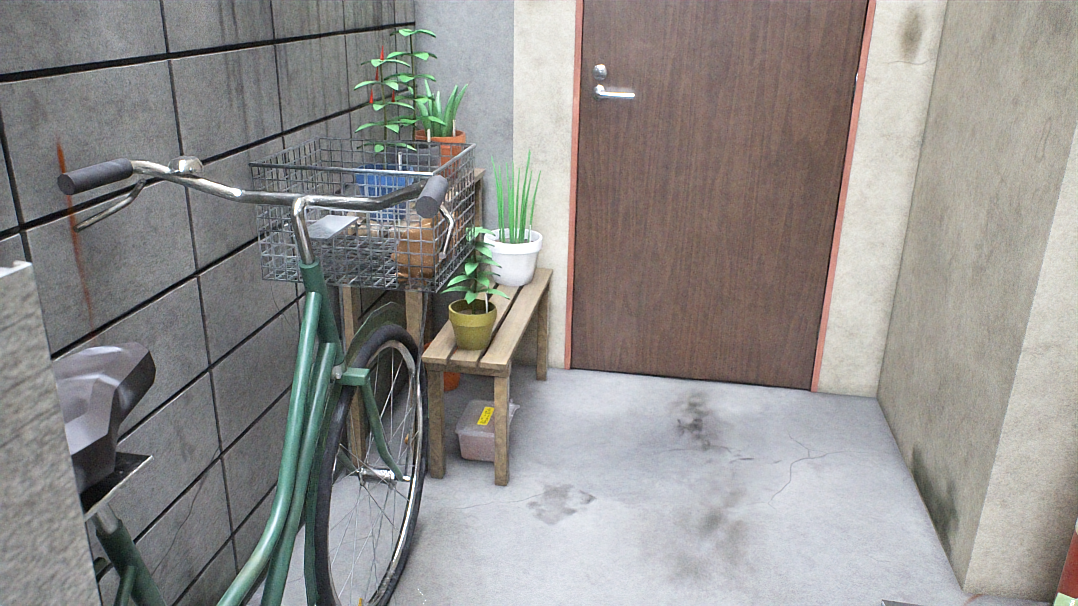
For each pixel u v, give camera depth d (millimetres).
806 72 2601
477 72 2775
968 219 2146
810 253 2794
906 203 2686
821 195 2722
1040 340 1752
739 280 2868
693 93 2680
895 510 2296
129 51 1358
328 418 1526
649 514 2258
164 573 1572
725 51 2620
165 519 1561
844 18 2530
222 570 1785
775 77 2621
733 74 2640
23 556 601
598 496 2332
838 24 2538
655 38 2642
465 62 2770
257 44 1782
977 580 1972
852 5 2514
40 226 1198
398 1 2581
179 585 1625
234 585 1226
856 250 2765
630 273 2926
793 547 2136
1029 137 1809
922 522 2246
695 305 2926
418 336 2250
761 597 1959
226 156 1682
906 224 2708
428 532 2166
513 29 2707
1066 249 1681
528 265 2734
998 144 1983
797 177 2716
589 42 2680
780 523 2231
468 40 2743
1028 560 1932
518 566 2047
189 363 1600
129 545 946
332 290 2250
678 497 2335
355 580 1988
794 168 2707
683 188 2791
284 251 1559
